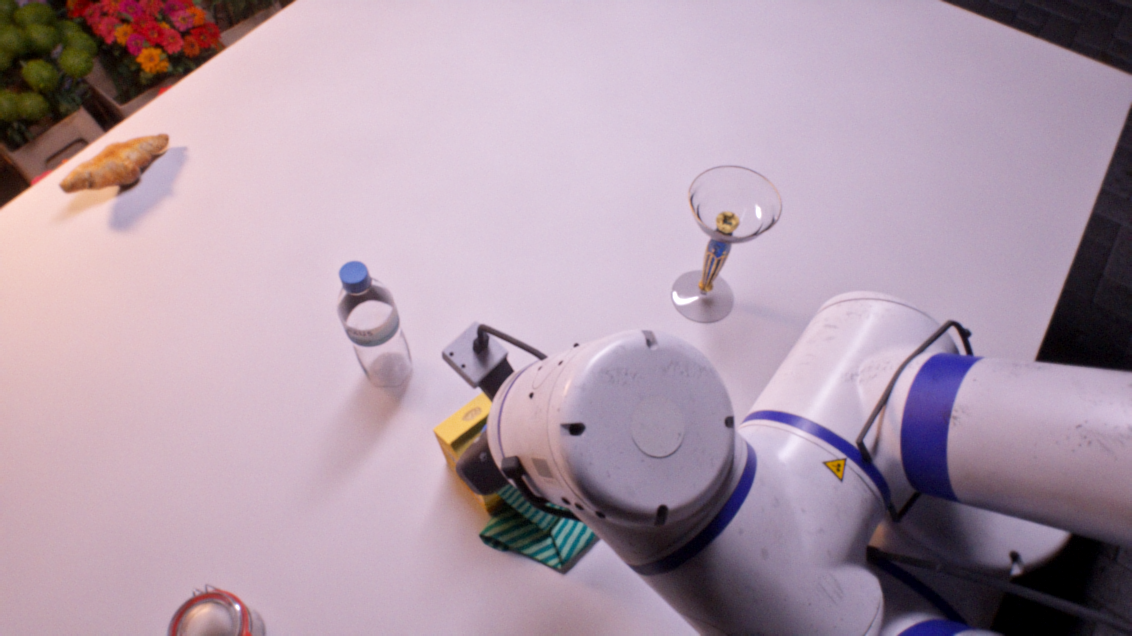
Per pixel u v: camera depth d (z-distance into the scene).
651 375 0.342
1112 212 1.948
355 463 0.790
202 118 1.081
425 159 1.031
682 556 0.354
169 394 0.836
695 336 0.873
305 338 0.875
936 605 0.451
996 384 0.358
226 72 1.136
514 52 1.155
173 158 1.037
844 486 0.383
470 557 0.736
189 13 1.801
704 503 0.345
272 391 0.837
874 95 1.097
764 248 0.943
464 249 0.945
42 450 0.799
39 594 0.717
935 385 0.379
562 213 0.976
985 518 0.473
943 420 0.368
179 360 0.860
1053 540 0.464
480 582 0.723
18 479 0.781
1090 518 0.319
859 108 1.082
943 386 0.376
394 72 1.131
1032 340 0.866
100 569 0.730
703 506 0.345
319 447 0.800
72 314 0.896
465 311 0.894
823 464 0.387
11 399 0.833
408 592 0.718
